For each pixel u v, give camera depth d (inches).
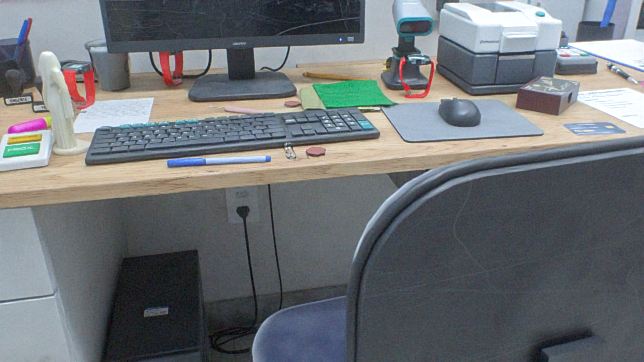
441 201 15.03
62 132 32.57
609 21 131.08
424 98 42.42
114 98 43.21
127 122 38.00
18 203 28.98
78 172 30.66
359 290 15.80
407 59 40.92
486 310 17.48
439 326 17.16
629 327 20.17
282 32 43.13
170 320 43.03
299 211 59.71
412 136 34.71
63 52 48.49
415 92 43.88
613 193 16.88
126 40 41.75
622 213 17.39
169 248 58.55
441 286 16.43
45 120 36.87
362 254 15.32
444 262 16.05
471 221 15.67
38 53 48.13
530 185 15.74
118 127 35.68
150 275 48.48
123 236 54.90
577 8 139.10
